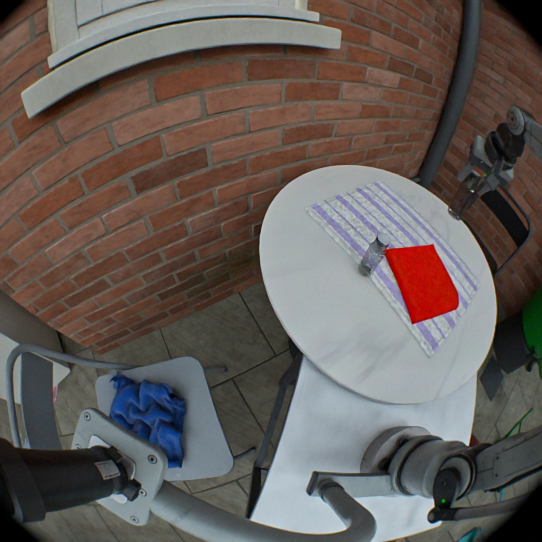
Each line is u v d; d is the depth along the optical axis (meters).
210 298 1.140
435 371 0.328
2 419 0.545
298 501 0.240
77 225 0.494
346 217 0.537
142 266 0.749
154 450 0.081
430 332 0.370
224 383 0.975
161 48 0.263
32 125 0.238
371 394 0.321
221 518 0.063
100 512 0.433
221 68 0.395
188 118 0.464
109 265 0.658
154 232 0.677
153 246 0.711
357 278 0.448
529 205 0.692
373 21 0.358
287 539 0.054
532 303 0.655
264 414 0.894
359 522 0.077
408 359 0.349
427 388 0.312
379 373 0.340
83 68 0.207
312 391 0.362
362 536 0.055
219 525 0.058
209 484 0.680
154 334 1.096
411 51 0.480
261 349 1.069
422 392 0.309
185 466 0.427
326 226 0.519
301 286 0.439
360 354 0.363
